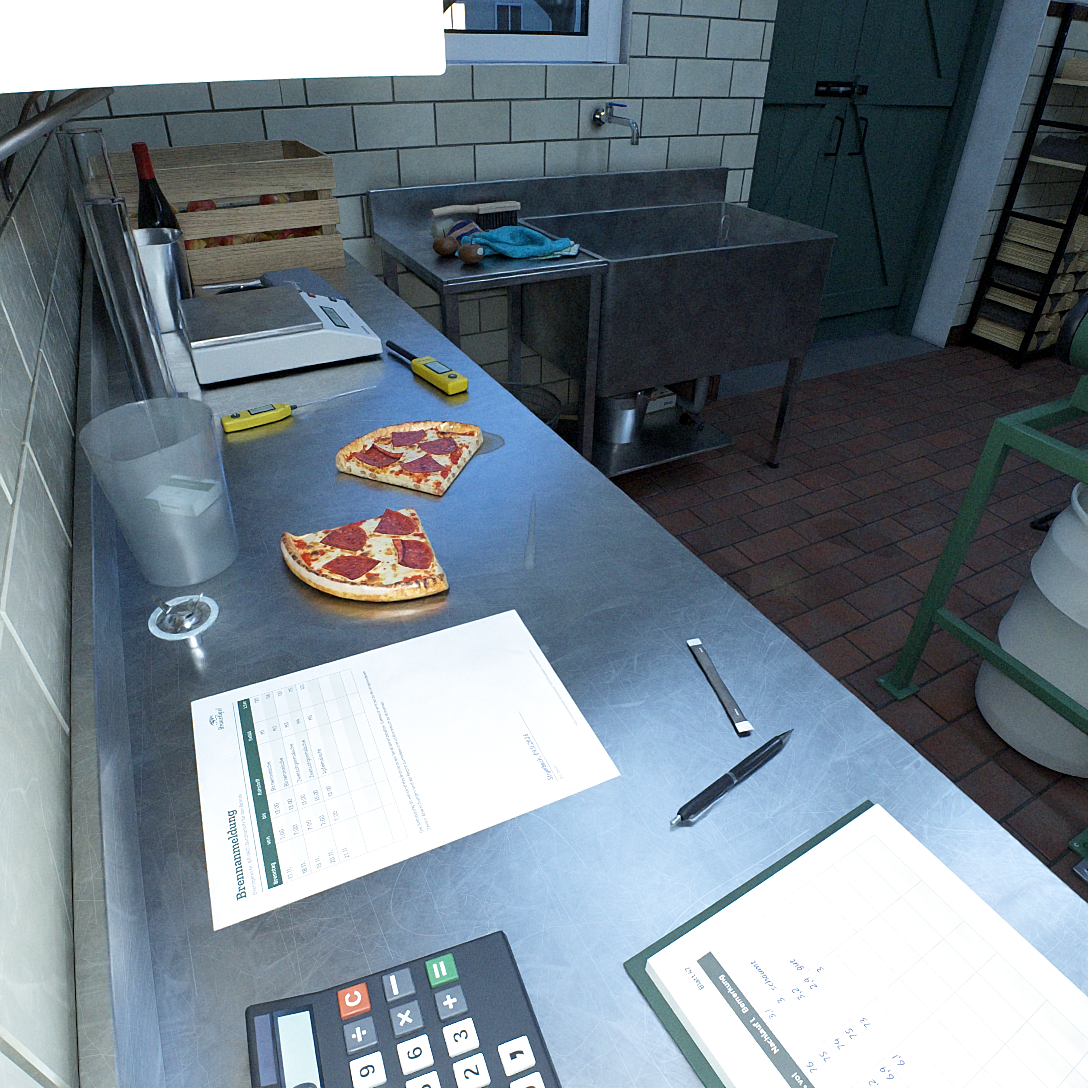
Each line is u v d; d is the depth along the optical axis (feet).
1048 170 11.580
